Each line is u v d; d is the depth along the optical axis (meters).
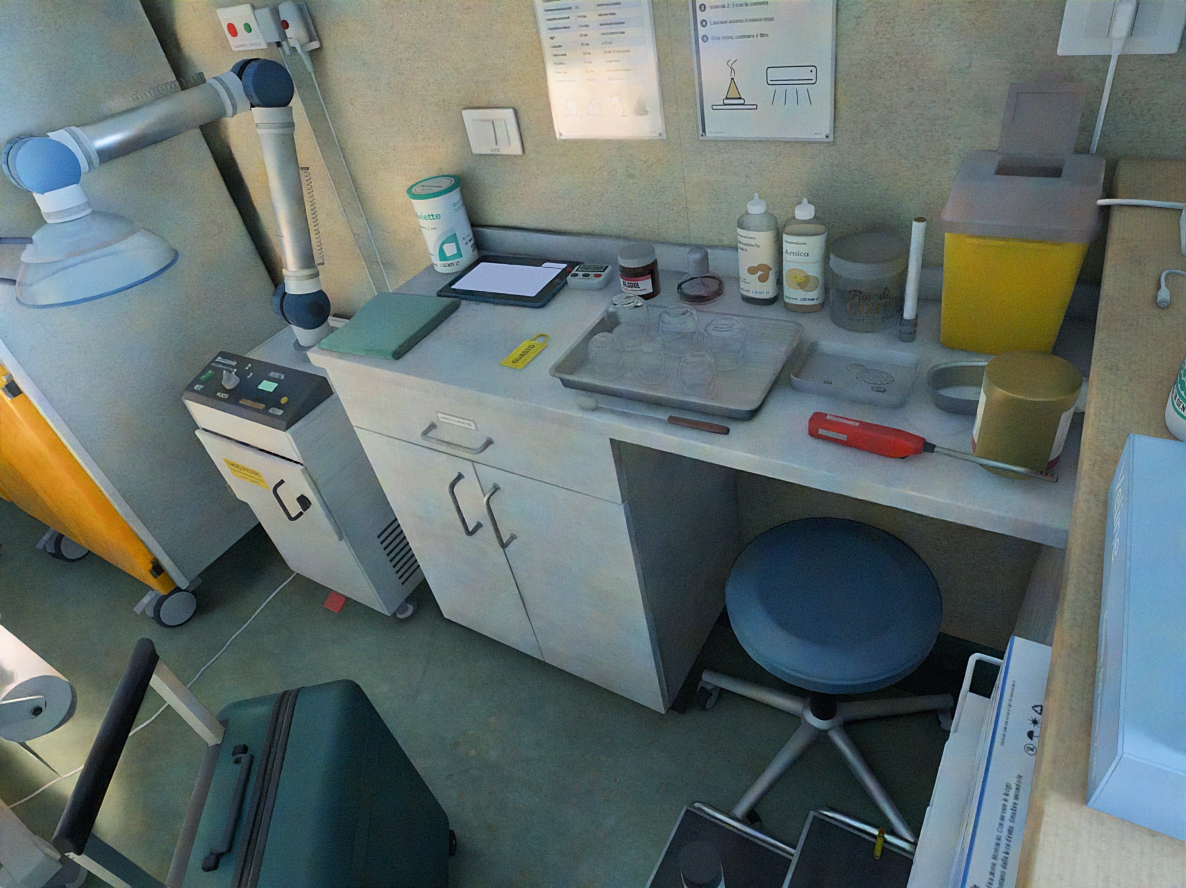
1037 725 0.480
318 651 1.908
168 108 1.328
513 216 1.437
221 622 2.046
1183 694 0.313
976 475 0.799
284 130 1.448
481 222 1.492
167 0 1.561
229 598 2.116
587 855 1.403
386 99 1.418
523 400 1.060
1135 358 0.571
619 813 1.456
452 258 1.437
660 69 1.101
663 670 1.429
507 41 1.204
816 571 1.203
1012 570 1.340
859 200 1.069
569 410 1.021
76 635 2.097
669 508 1.279
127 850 1.556
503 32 1.197
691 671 1.682
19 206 1.424
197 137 1.695
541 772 1.551
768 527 1.615
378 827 1.079
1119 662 0.332
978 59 0.884
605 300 1.257
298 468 1.516
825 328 1.077
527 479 1.214
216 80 1.387
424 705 1.728
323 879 0.893
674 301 1.215
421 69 1.330
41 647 2.082
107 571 2.300
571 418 1.021
